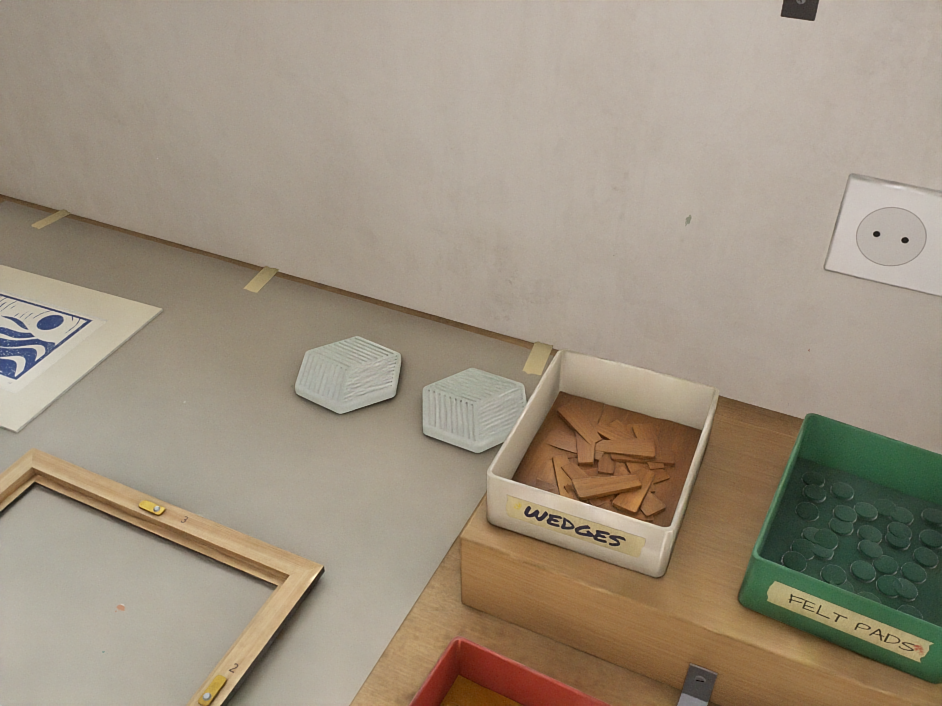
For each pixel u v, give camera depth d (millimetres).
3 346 870
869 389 741
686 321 786
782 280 720
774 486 616
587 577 554
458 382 807
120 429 774
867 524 577
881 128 617
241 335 887
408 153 816
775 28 611
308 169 883
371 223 887
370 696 569
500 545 575
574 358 665
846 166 644
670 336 803
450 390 798
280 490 716
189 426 778
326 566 653
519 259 829
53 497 708
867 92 607
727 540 577
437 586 639
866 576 539
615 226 762
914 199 626
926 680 490
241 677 565
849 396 754
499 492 564
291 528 683
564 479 609
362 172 854
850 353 730
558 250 804
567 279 818
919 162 618
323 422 782
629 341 827
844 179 650
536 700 546
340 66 794
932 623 514
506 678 548
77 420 784
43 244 1036
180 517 675
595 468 618
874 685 490
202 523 670
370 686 574
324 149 859
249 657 576
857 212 651
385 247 897
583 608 565
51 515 693
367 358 839
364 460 743
